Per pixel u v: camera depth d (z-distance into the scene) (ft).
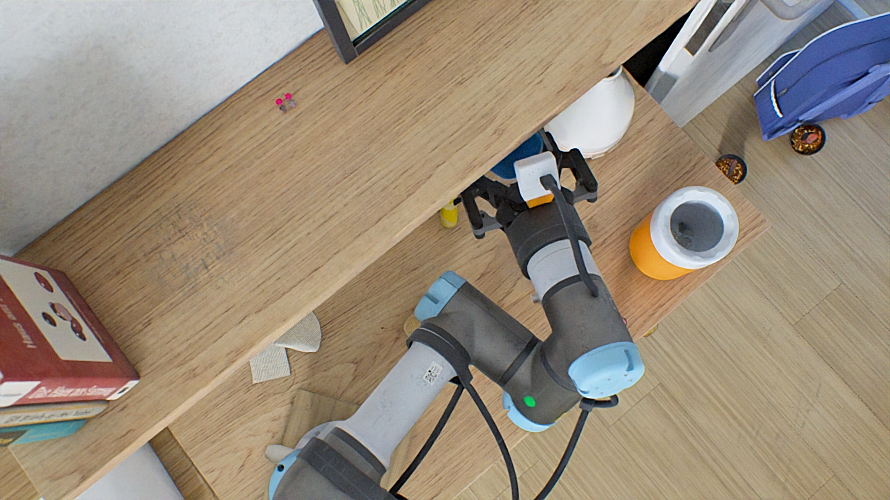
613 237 3.424
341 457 1.870
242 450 3.241
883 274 6.226
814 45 5.446
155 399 1.873
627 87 3.151
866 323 6.145
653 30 2.071
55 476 1.837
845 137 6.472
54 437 1.786
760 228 3.429
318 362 3.316
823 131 6.157
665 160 3.498
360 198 1.976
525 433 3.248
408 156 1.999
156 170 1.995
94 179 1.927
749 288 6.209
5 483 2.527
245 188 1.984
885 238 6.288
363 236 1.955
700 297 6.195
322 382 3.298
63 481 1.834
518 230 2.168
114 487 3.253
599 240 3.422
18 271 1.692
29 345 1.487
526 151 2.502
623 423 5.991
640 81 6.403
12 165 1.660
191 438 3.252
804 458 5.930
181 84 1.842
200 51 1.784
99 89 1.647
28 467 1.842
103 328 1.897
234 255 1.947
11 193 1.741
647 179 3.480
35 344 1.512
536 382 2.085
